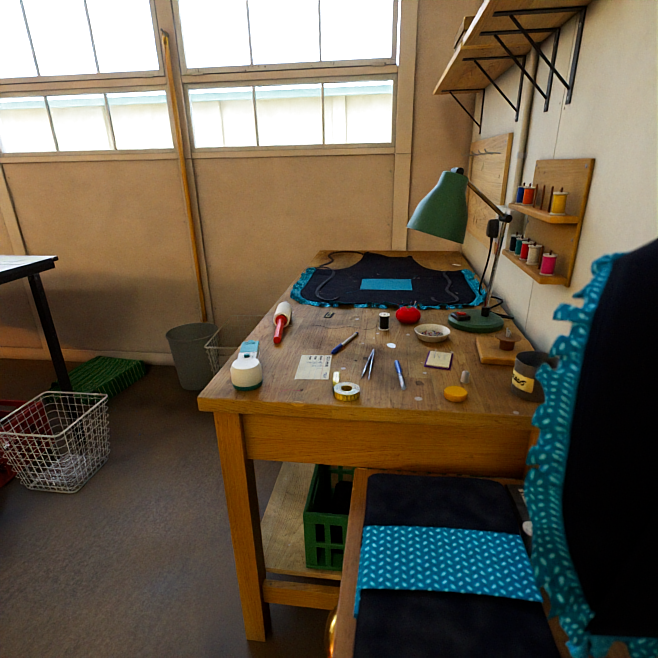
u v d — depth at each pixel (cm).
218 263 253.2
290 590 111.1
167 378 267.1
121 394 249.3
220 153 228.3
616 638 43.1
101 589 133.7
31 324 287.7
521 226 125.0
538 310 109.7
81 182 245.7
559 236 95.4
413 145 215.2
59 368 187.3
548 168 103.4
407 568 55.9
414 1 191.6
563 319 42.9
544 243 104.5
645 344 36.0
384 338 114.4
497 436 85.5
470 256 203.6
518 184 127.7
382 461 91.6
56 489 172.4
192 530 154.7
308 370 97.4
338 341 113.1
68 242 261.1
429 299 146.1
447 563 56.4
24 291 278.6
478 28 100.7
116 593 132.3
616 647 52.0
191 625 122.6
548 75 107.9
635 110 68.6
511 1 84.1
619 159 72.9
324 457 93.2
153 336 278.4
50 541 151.4
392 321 126.7
